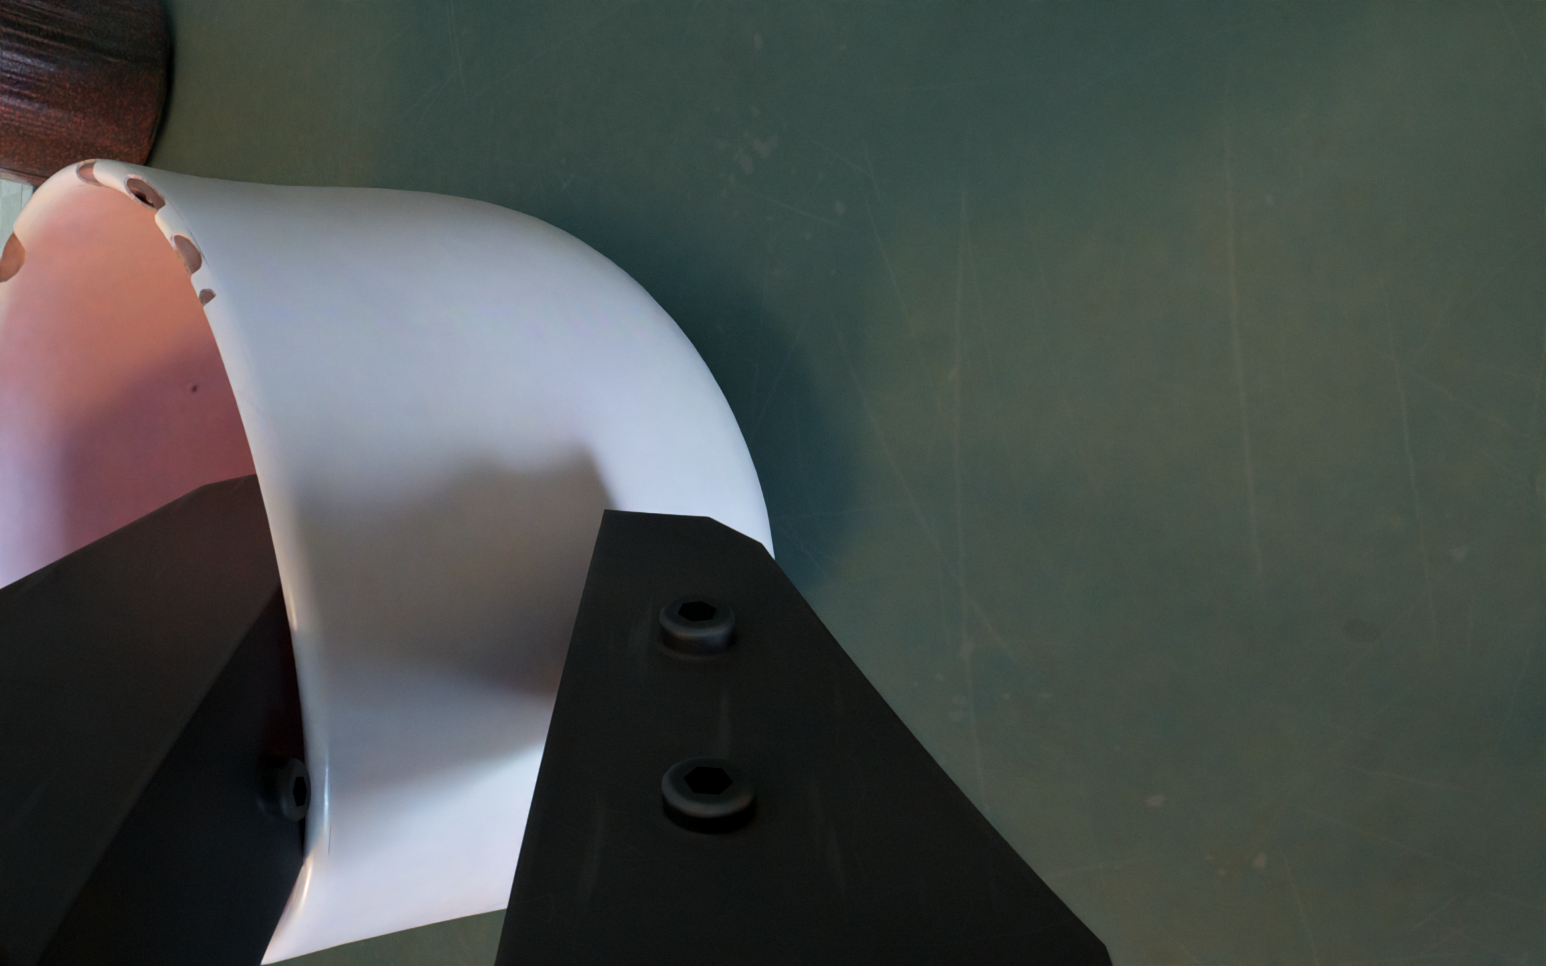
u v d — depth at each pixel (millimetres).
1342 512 119
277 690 74
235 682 67
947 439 143
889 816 61
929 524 141
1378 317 123
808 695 75
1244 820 111
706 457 126
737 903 52
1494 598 107
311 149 217
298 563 78
